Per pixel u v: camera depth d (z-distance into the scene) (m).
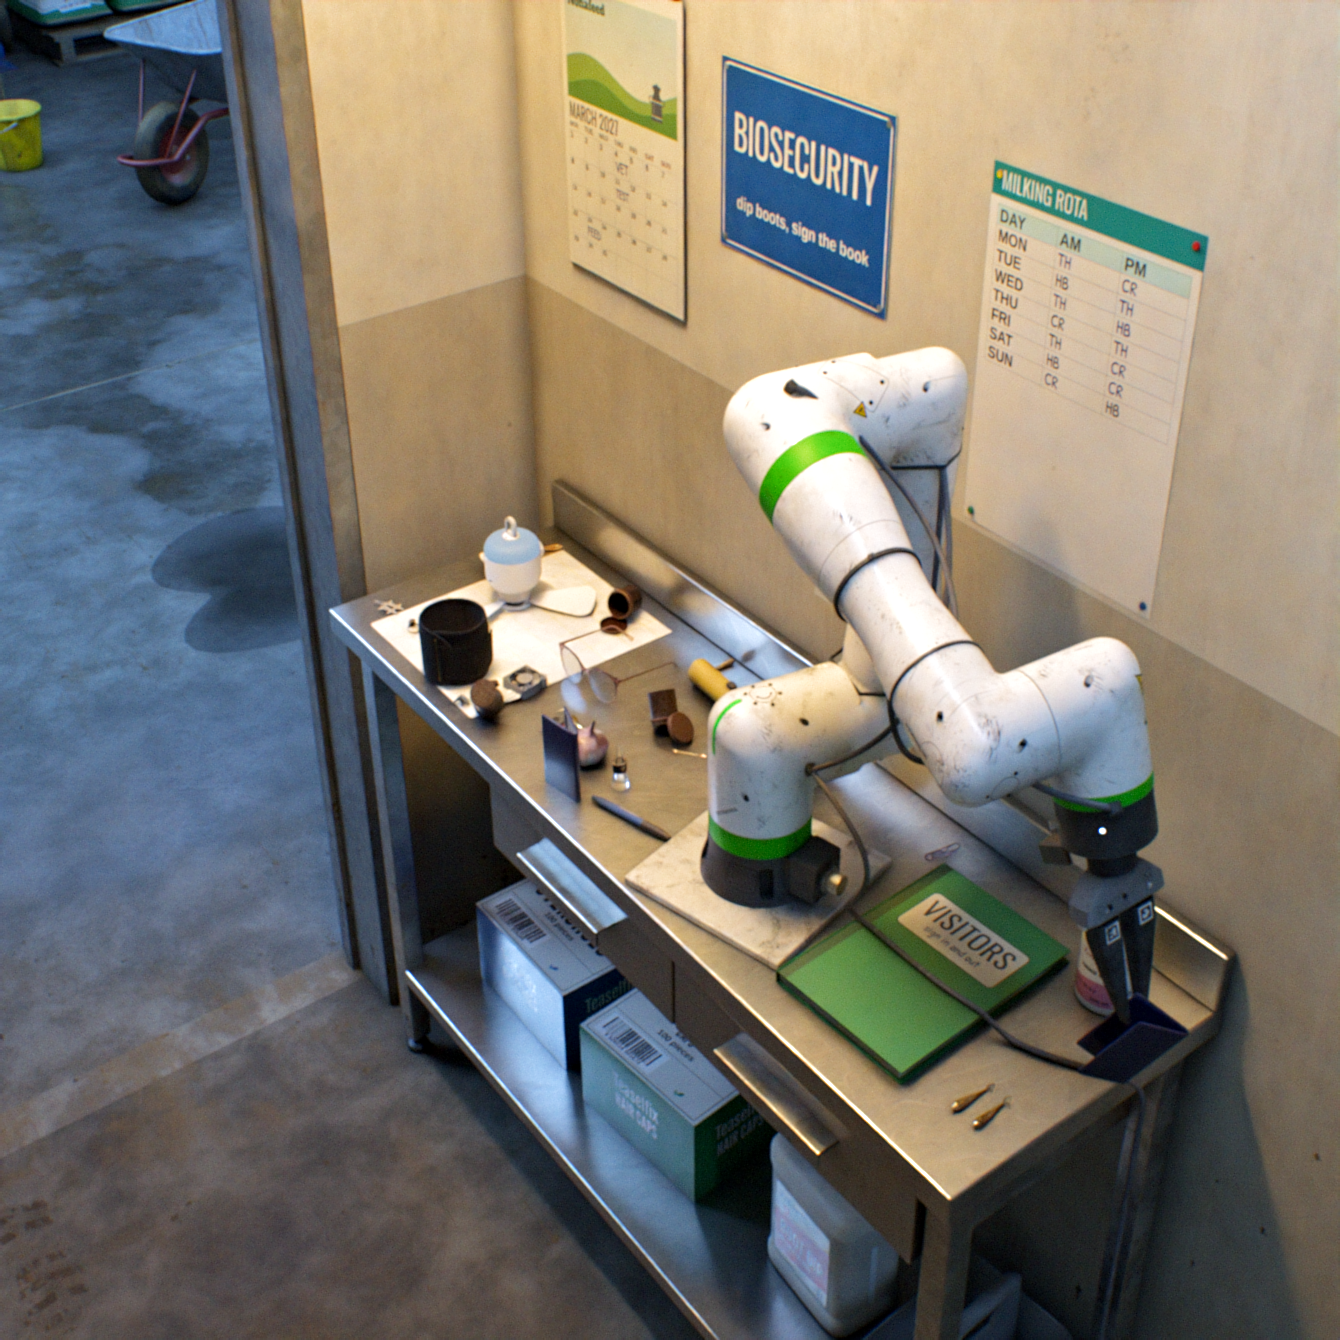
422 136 2.663
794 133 2.213
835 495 1.789
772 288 2.352
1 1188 3.031
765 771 2.103
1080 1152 2.385
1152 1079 2.024
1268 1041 2.026
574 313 2.793
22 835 3.824
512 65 2.708
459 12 2.617
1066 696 1.658
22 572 4.750
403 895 3.085
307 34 2.485
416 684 2.635
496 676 2.649
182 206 7.147
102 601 4.622
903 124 2.051
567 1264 2.890
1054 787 1.732
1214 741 1.950
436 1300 2.835
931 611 1.720
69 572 4.748
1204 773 1.977
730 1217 2.711
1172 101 1.732
